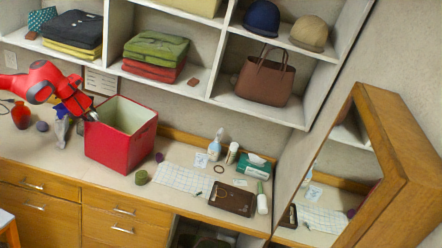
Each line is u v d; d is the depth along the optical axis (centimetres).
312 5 152.2
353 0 137.5
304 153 154.7
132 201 166.2
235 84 160.6
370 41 115.5
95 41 150.3
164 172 180.5
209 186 179.0
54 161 167.3
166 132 202.5
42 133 180.9
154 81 151.9
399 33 95.7
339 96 130.3
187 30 167.4
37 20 155.2
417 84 78.9
